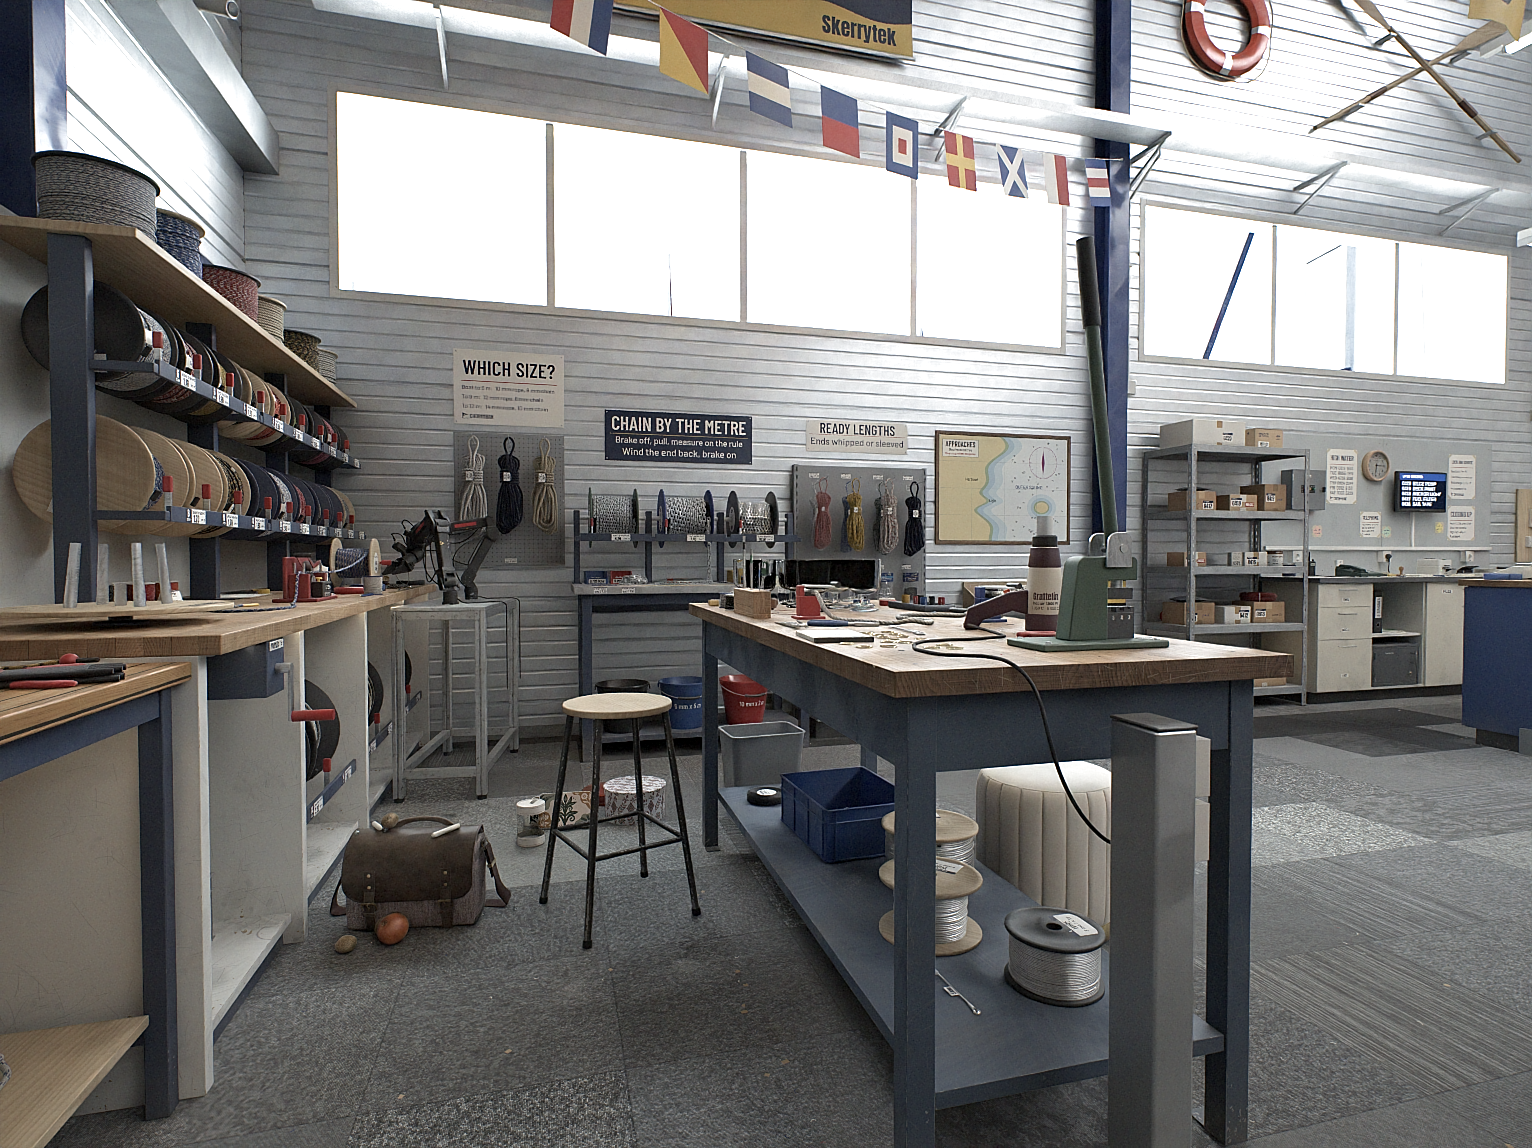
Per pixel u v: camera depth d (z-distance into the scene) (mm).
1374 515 6254
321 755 2837
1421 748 4323
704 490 4836
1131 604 5685
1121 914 1199
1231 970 1402
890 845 2041
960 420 5289
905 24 5068
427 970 2008
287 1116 1484
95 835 1483
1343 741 4488
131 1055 1506
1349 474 6176
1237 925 1403
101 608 1663
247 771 2112
